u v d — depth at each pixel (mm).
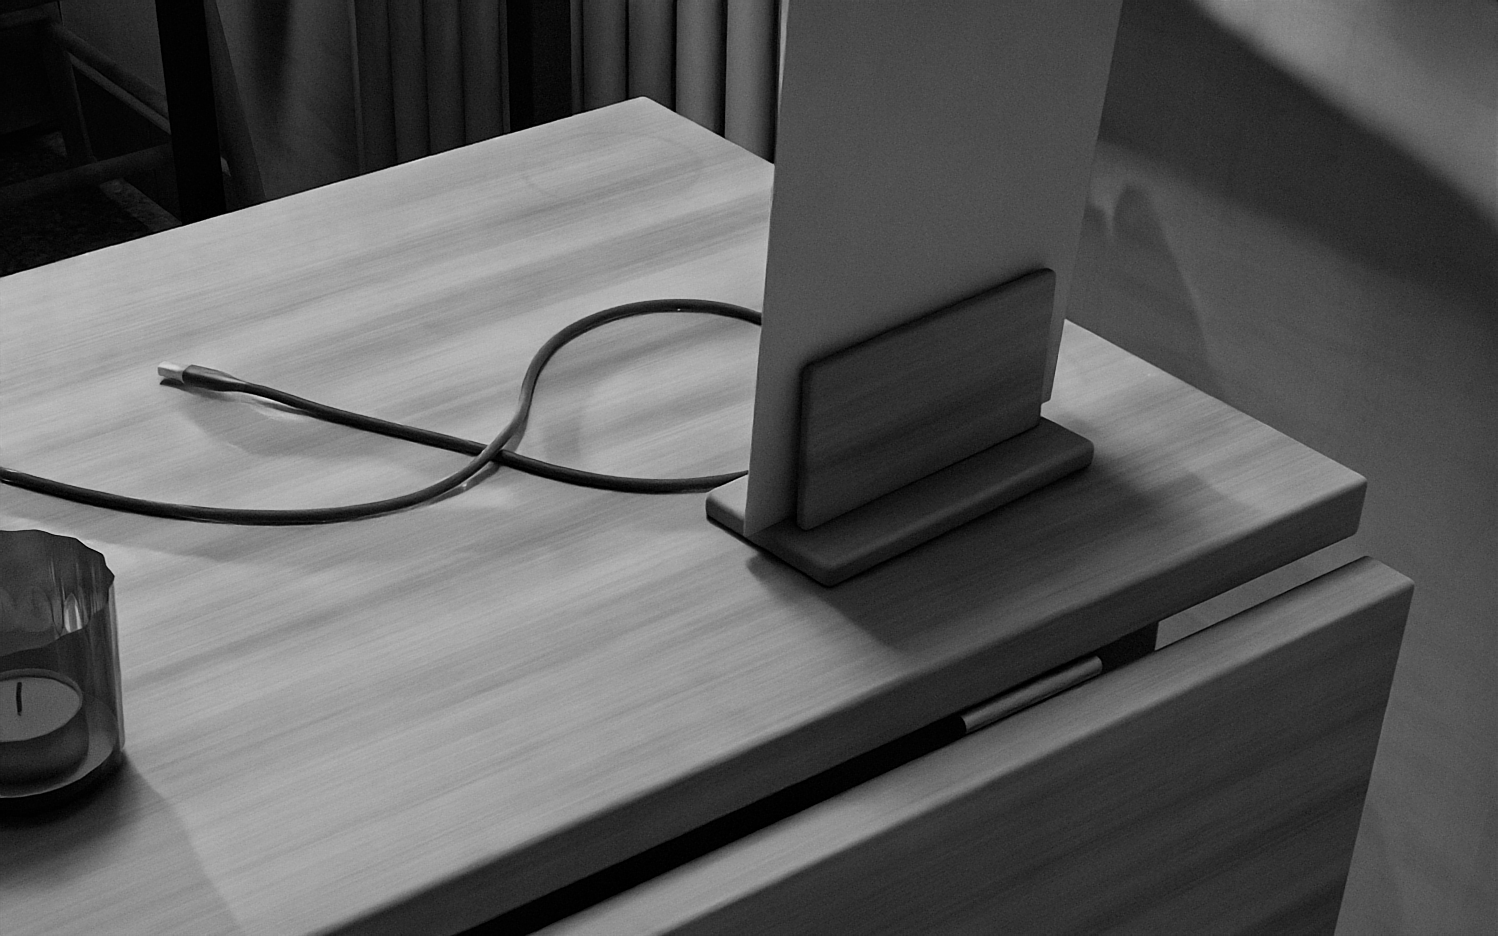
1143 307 1580
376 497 865
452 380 932
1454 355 1387
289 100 2497
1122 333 1605
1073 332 954
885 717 774
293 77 2471
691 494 862
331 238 1034
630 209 1051
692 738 748
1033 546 831
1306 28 1391
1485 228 1339
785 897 745
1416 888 1563
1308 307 1464
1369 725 893
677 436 895
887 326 808
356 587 818
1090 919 852
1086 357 937
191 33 2194
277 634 797
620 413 909
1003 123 789
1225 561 838
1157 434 890
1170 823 850
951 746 789
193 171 2266
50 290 999
